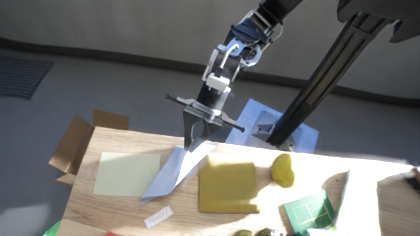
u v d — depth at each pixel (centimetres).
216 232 48.1
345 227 49.1
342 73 55.5
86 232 38.0
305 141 98.6
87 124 120.7
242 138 95.8
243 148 60.9
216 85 36.0
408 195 58.0
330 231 48.3
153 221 47.7
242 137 96.1
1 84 152.0
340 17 43.9
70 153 109.5
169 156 55.6
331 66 56.1
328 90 61.5
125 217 47.7
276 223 50.4
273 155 60.7
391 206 55.5
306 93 66.3
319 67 61.4
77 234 37.5
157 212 48.9
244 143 94.5
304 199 54.1
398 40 41.8
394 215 54.3
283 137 88.1
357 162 62.1
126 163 54.7
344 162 61.7
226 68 41.1
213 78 35.7
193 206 50.8
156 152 57.3
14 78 156.4
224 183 53.8
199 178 54.1
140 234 46.0
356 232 48.9
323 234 47.7
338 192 56.2
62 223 38.2
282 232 49.3
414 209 56.1
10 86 151.9
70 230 37.7
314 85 63.9
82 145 116.6
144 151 57.1
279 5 49.4
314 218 51.4
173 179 51.4
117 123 121.0
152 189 48.4
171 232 47.1
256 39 45.6
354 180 56.9
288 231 49.5
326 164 60.8
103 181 51.5
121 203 49.3
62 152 105.8
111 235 38.3
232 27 45.9
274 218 51.0
